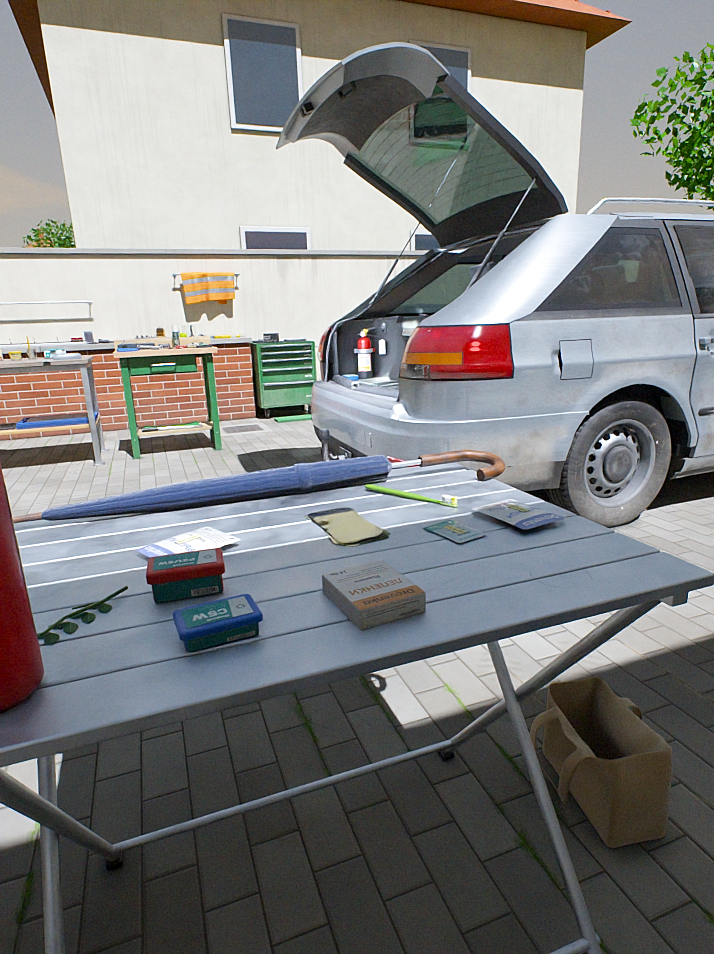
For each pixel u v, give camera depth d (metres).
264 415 6.339
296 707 1.519
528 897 1.003
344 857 1.090
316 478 0.986
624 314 2.423
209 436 5.256
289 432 5.311
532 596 0.605
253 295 6.209
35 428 4.196
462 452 1.094
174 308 5.964
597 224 2.490
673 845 1.091
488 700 1.520
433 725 1.434
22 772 1.329
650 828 1.090
